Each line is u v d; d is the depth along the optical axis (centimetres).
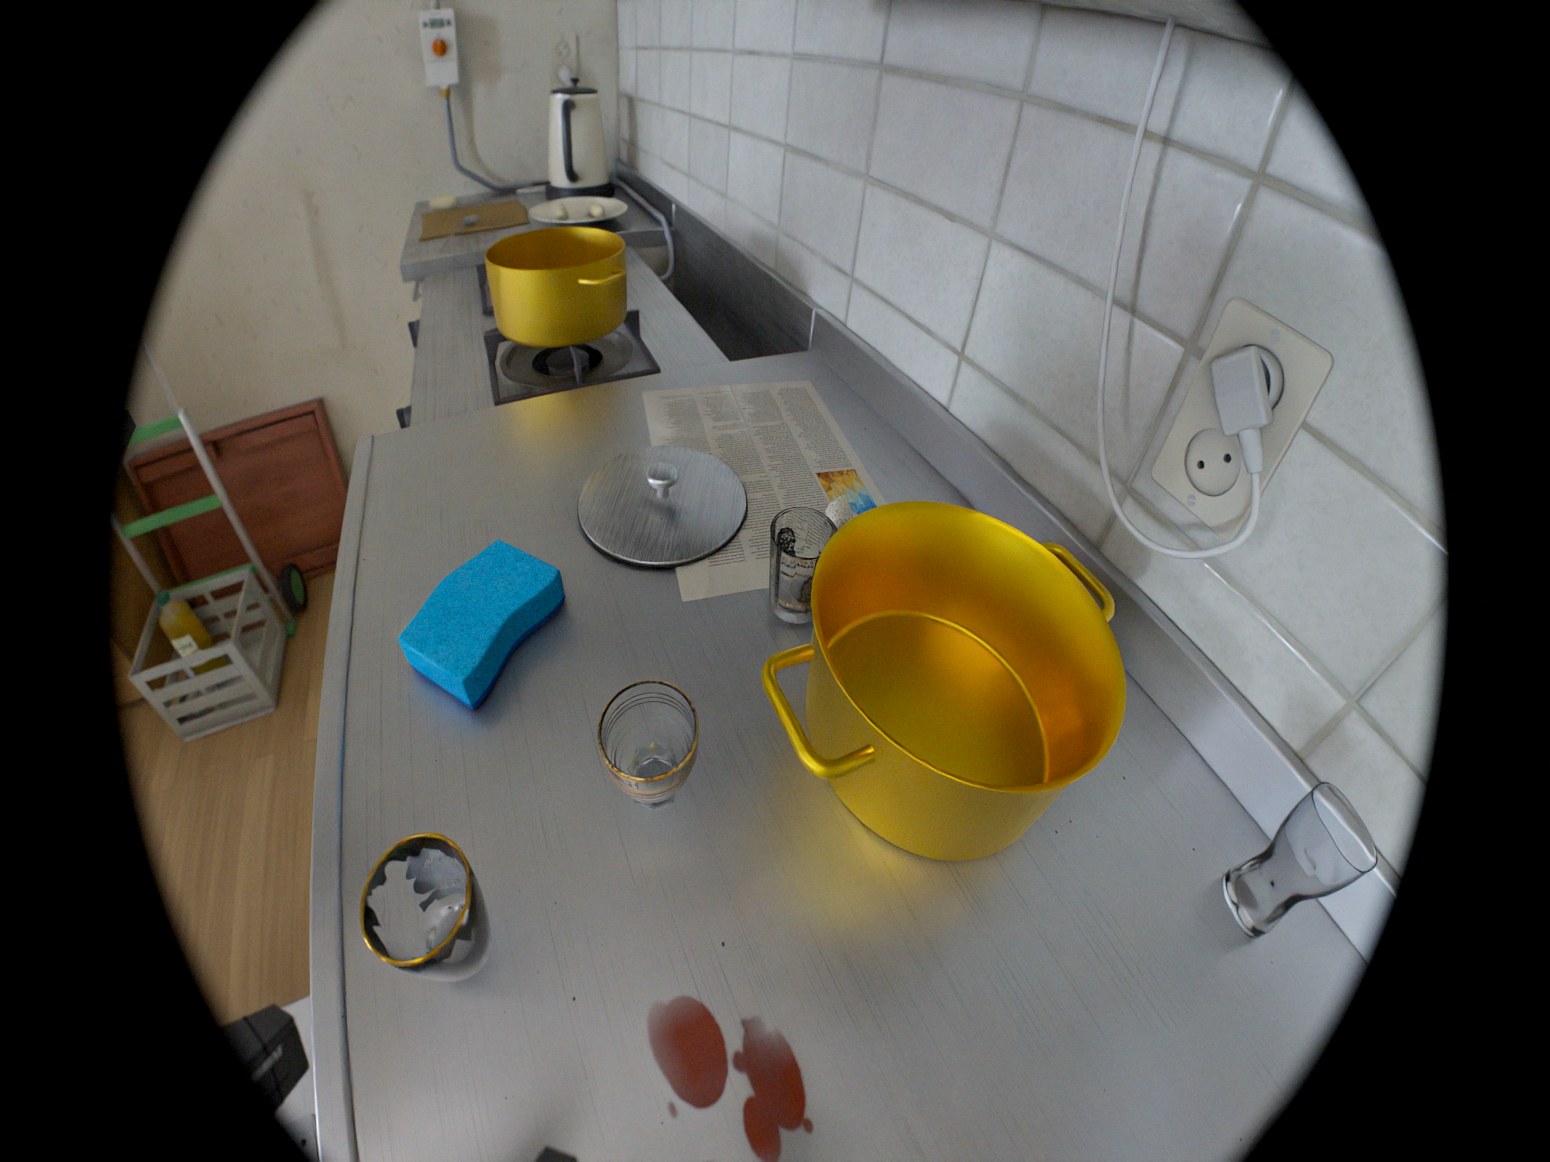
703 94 86.6
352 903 23.9
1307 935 26.6
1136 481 37.7
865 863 29.0
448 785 29.0
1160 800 32.8
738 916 26.6
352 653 33.8
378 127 107.4
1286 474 27.9
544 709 33.2
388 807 27.6
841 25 52.8
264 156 96.8
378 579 38.4
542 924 25.1
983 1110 21.4
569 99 105.9
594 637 37.3
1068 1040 23.4
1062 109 35.0
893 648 39.2
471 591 35.1
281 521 138.9
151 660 110.5
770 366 67.9
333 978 21.2
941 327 52.3
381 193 115.9
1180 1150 19.8
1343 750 26.9
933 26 42.5
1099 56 31.0
